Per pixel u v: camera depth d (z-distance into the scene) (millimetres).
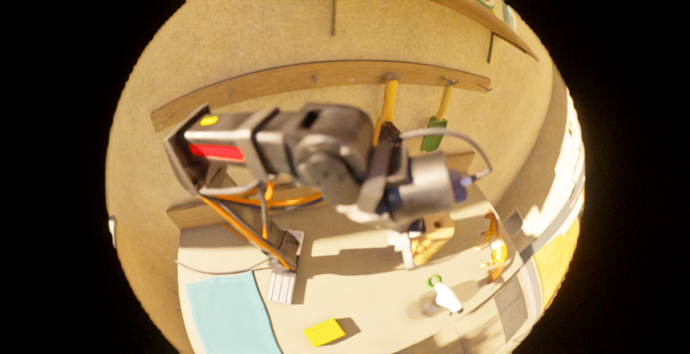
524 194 1262
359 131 170
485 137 762
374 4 305
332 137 152
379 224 208
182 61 255
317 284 509
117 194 332
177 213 503
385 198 194
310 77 395
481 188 1156
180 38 206
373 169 177
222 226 603
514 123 760
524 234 1254
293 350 364
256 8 248
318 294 489
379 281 520
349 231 628
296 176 198
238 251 551
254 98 387
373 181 171
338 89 454
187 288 418
